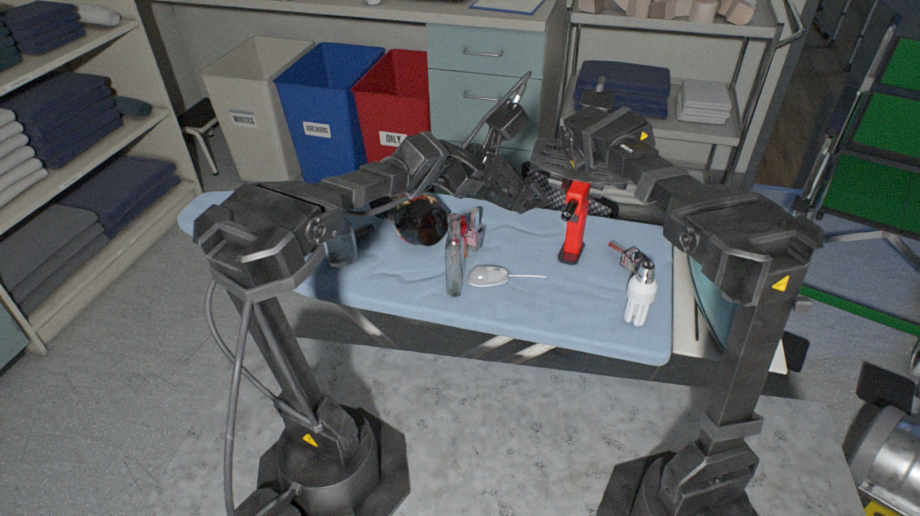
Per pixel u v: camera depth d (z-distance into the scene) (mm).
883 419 1424
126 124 2316
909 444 1373
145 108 2340
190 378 1956
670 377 1931
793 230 500
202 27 2966
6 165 1877
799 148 3029
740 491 677
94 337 2102
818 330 2078
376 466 775
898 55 1836
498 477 810
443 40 2064
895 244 1968
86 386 1937
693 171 2533
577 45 2432
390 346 1305
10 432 1808
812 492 787
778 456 828
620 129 707
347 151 2564
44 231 2107
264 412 896
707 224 520
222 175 2911
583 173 876
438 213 1055
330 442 707
